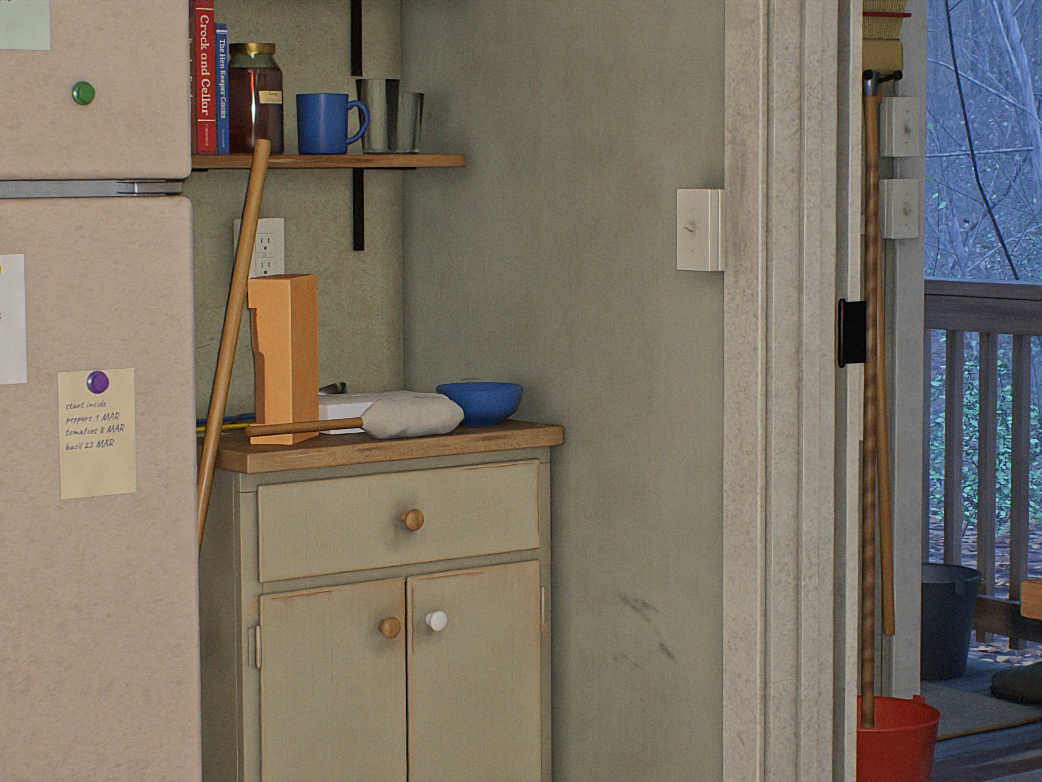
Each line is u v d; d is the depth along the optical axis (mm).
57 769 2951
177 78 2982
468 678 3837
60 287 2908
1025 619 6231
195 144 3770
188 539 3037
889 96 4897
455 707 3826
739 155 3507
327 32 4093
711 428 3614
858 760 4583
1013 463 6282
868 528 4654
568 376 3875
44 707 2935
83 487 2944
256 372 3680
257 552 3599
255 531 3595
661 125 3661
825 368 3564
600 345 3807
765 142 3478
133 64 2944
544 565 3925
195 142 3770
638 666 3781
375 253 4183
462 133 4058
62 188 2981
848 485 3609
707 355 3611
